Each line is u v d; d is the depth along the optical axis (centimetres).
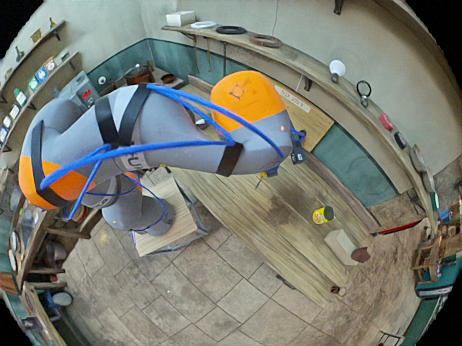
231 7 42.1
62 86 65.9
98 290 117.7
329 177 77.7
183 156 19.9
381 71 23.9
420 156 23.3
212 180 82.4
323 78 35.0
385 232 66.0
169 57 105.2
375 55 21.7
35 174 10.1
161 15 65.6
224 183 81.9
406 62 12.5
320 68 37.8
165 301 123.6
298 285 61.8
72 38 42.0
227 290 131.3
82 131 13.6
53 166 11.9
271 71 61.2
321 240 70.2
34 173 10.1
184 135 18.2
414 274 98.2
